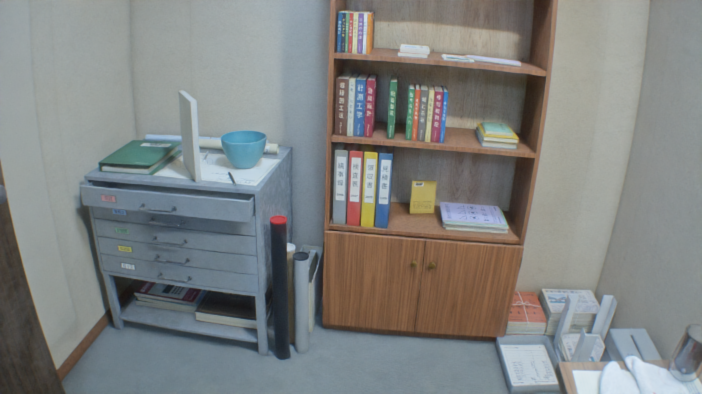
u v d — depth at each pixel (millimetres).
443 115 1863
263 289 1932
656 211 1790
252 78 2184
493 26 1964
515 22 1945
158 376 1876
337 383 1926
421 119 1879
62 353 1780
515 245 1981
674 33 1628
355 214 2037
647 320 1752
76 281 1901
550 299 2272
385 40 2042
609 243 2262
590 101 2038
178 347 2062
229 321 2112
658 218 1768
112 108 2103
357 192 2001
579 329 2200
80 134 1872
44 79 1587
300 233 2439
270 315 2335
